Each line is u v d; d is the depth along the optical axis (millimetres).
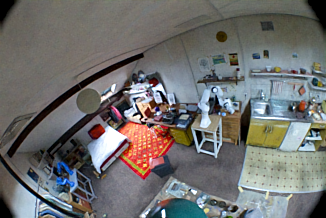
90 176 2702
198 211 279
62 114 1884
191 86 2496
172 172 2039
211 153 1949
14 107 255
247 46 1198
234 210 595
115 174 2540
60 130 2289
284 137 1016
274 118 1049
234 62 1530
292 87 889
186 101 2899
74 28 276
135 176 2306
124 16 430
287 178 676
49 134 1803
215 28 1356
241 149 1775
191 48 1894
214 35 1454
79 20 249
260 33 901
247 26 982
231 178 1416
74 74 963
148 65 2918
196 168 1942
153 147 2991
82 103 1074
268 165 1147
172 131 2491
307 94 634
